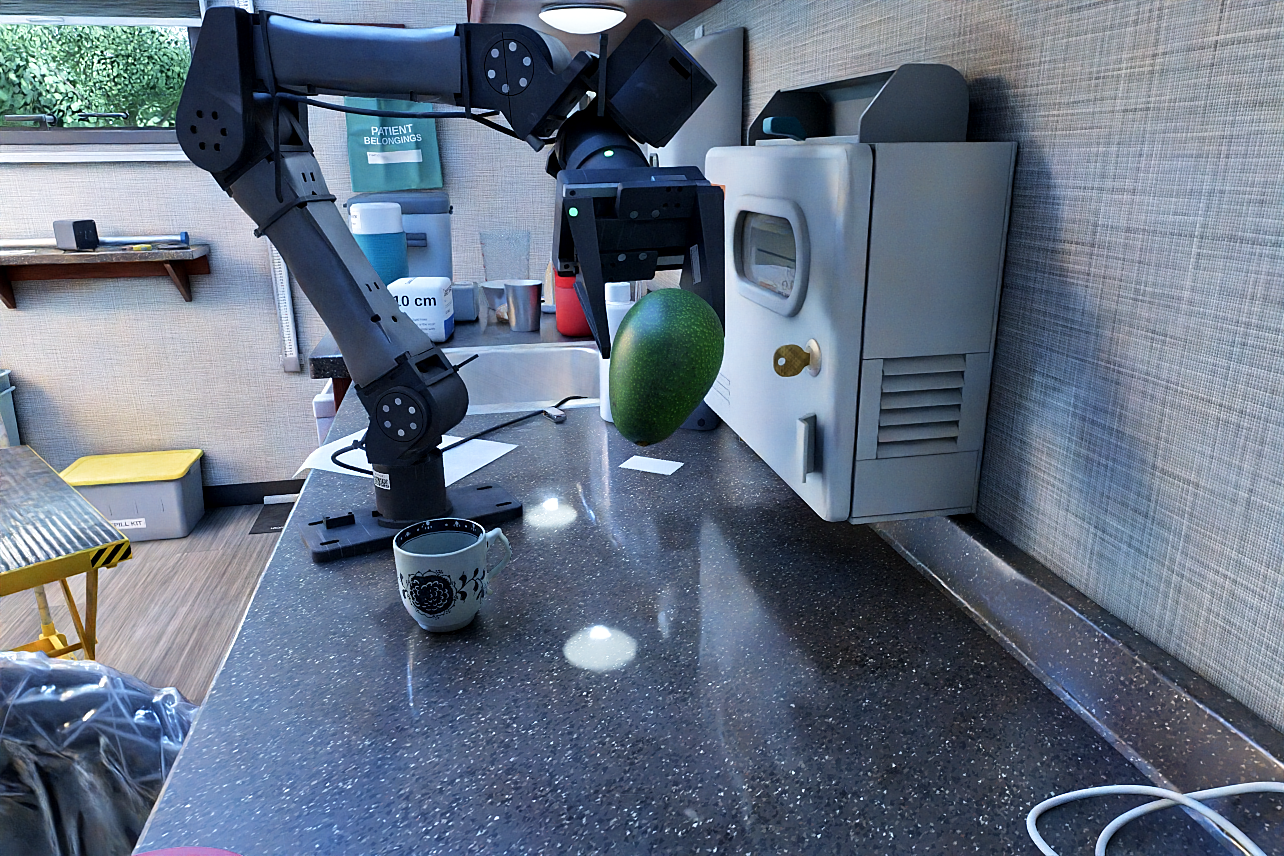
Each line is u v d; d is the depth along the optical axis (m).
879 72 0.621
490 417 1.109
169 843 0.425
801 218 0.617
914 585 0.670
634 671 0.563
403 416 0.717
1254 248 0.406
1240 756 0.409
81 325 2.940
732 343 0.810
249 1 2.740
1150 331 0.471
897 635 0.601
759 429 0.750
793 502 0.831
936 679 0.551
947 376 0.610
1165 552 0.472
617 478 0.896
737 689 0.543
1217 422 0.433
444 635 0.607
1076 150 0.518
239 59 0.655
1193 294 0.442
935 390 0.613
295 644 0.598
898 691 0.539
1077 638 0.517
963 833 0.427
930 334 0.595
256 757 0.486
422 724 0.512
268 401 3.134
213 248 2.952
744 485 0.874
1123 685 0.482
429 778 0.468
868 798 0.450
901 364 0.599
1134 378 0.485
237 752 0.490
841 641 0.595
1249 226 0.408
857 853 0.415
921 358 0.603
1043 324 0.559
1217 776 0.423
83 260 2.699
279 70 0.664
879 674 0.557
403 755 0.486
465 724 0.512
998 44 0.584
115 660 2.236
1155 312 0.467
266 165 0.688
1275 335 0.398
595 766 0.476
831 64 0.843
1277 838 0.392
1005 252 0.593
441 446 0.998
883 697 0.533
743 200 0.730
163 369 3.032
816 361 0.609
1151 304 0.469
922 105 0.594
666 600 0.651
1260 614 0.416
